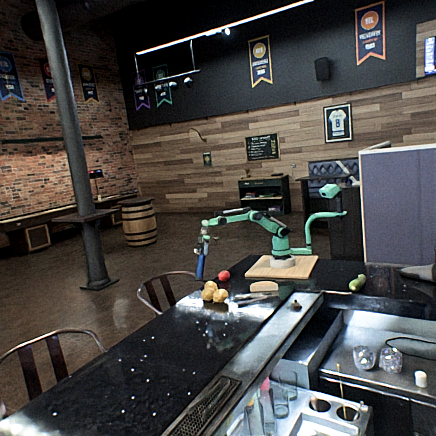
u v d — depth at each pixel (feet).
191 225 30.410
